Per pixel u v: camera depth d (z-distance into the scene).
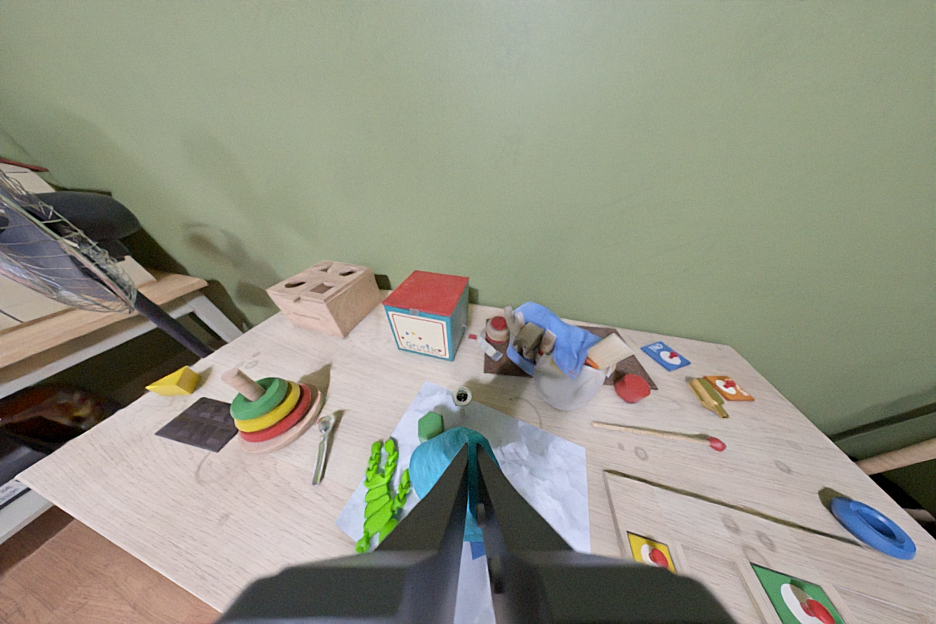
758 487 0.270
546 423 0.332
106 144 0.610
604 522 0.243
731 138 0.296
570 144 0.345
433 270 0.582
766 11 0.233
